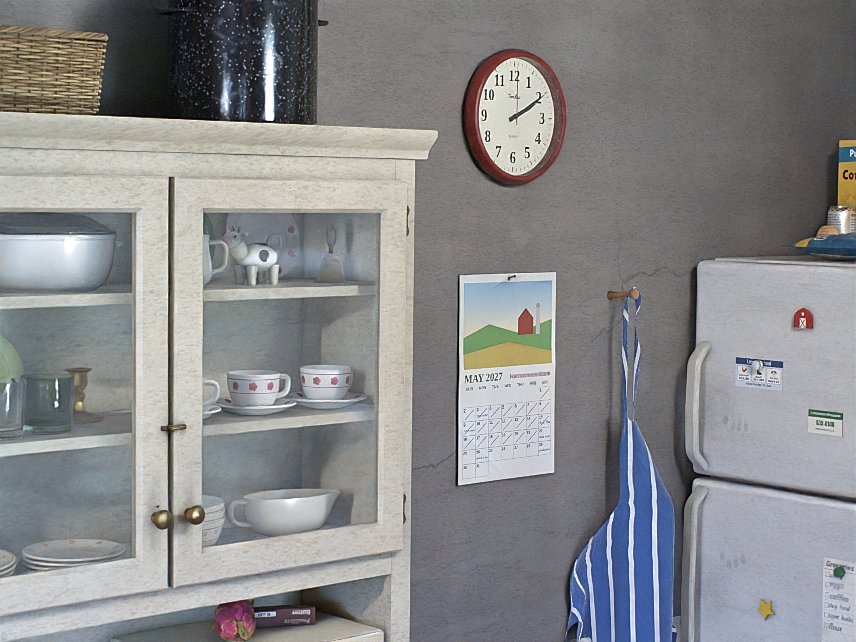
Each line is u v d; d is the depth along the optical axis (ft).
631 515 12.925
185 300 9.268
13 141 8.604
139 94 10.253
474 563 12.268
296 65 9.795
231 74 9.653
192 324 9.306
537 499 12.644
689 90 13.472
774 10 14.098
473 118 11.858
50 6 9.838
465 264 12.041
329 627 10.480
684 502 13.728
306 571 9.999
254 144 9.545
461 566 12.188
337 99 11.221
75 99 9.015
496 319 12.234
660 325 13.415
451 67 11.847
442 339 11.942
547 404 12.612
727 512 13.341
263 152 9.604
